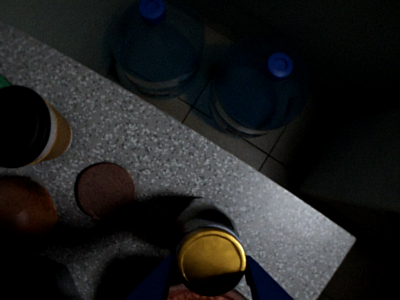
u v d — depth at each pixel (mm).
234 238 213
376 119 913
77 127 347
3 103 242
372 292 1331
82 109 345
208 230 212
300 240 365
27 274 368
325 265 370
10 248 299
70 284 354
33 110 241
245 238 364
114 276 356
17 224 288
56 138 278
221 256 214
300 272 370
